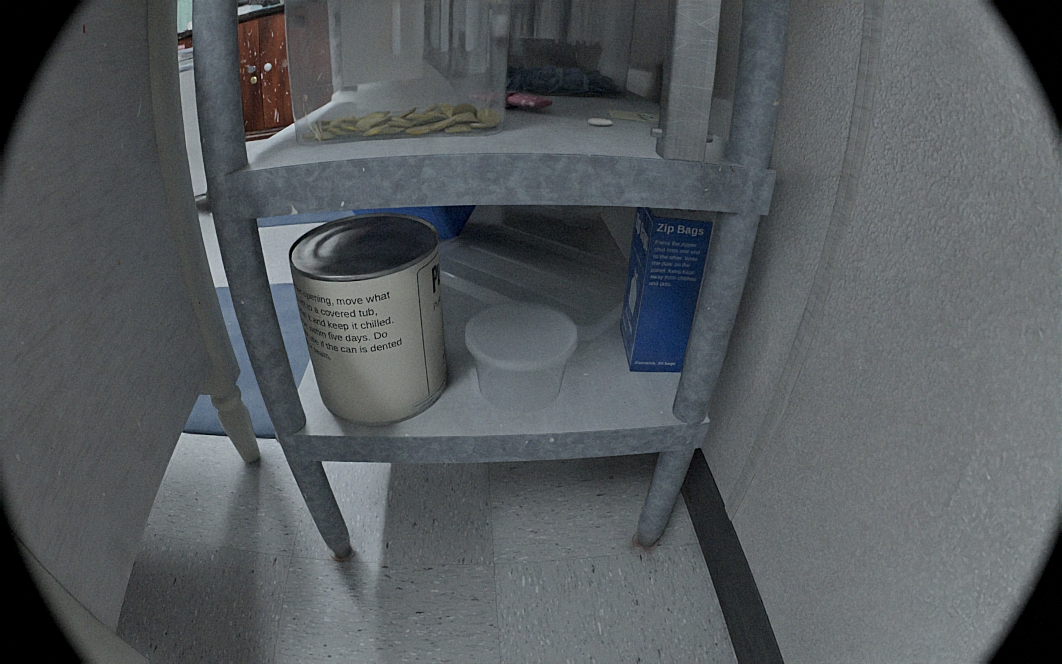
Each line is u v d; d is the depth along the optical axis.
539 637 0.572
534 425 0.537
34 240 0.252
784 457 0.499
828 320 0.425
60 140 0.269
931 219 0.278
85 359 0.337
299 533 0.675
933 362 0.284
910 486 0.298
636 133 0.457
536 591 0.633
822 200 0.420
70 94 0.267
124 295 0.414
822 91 0.389
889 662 0.268
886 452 0.333
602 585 0.642
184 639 0.474
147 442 0.441
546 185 0.383
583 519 0.741
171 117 0.466
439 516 0.733
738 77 0.360
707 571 0.655
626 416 0.553
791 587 0.451
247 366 0.975
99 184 0.349
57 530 0.248
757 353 0.567
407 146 0.383
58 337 0.293
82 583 0.260
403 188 0.372
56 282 0.290
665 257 0.535
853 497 0.371
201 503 0.685
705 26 0.237
